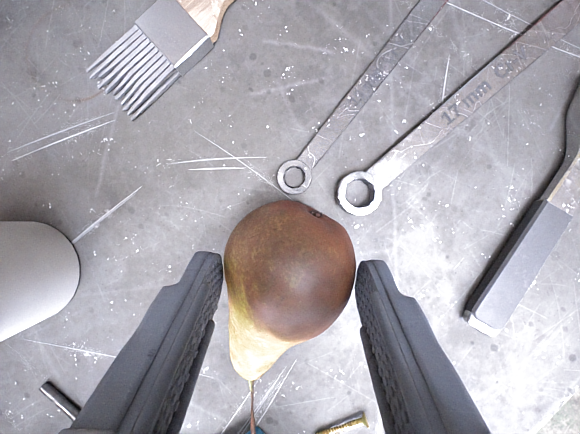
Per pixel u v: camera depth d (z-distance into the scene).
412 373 0.069
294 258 0.097
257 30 0.163
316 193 0.164
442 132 0.156
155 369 0.066
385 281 0.101
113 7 0.164
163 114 0.164
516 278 0.153
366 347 0.100
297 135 0.163
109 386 0.061
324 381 0.165
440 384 0.066
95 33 0.164
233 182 0.164
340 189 0.154
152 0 0.163
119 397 0.059
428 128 0.156
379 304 0.091
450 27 0.161
